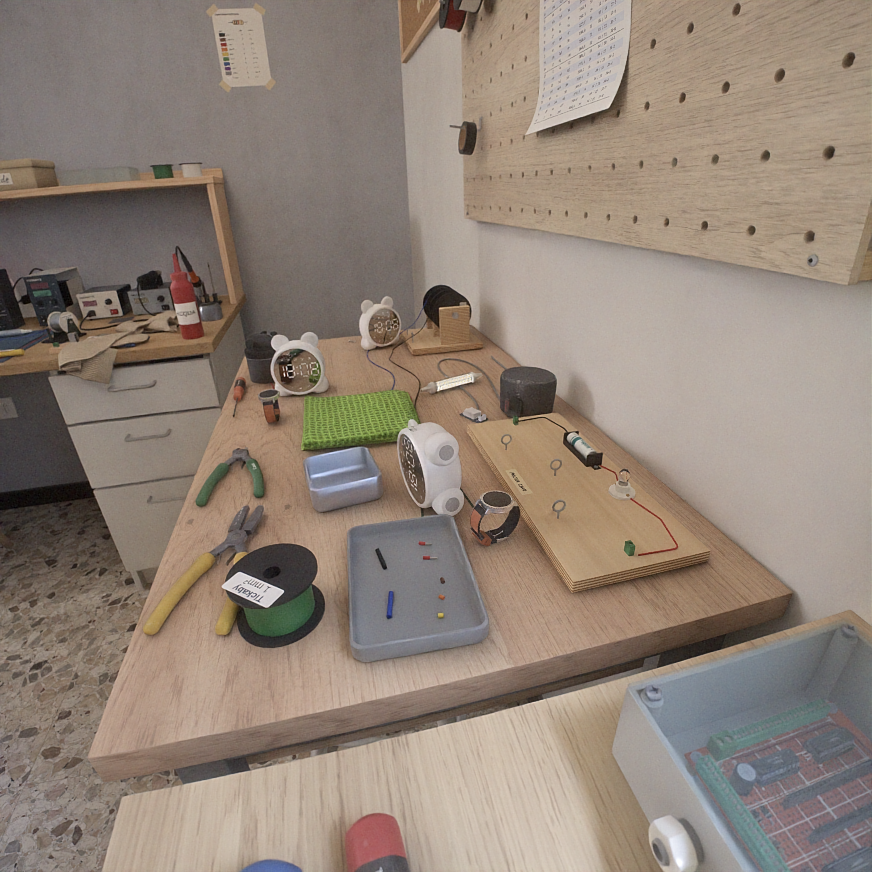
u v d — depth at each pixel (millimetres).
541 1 585
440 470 460
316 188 1665
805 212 306
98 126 1442
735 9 330
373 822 209
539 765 253
